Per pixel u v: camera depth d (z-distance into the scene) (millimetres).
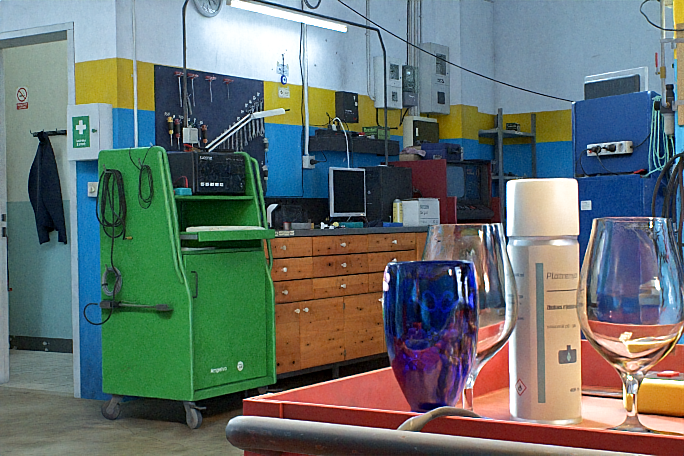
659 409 1058
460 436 703
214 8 6937
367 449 727
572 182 1026
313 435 750
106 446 5040
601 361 1229
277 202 7442
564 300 1018
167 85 6579
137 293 5561
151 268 5509
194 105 6723
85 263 6414
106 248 5669
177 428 5449
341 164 8118
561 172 9863
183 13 6398
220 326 5637
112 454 4864
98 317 6365
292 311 6496
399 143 8796
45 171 8601
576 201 1032
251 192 5987
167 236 5451
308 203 7734
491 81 10148
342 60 8144
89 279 6399
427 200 7864
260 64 7344
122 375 5622
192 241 6210
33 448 5024
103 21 6312
